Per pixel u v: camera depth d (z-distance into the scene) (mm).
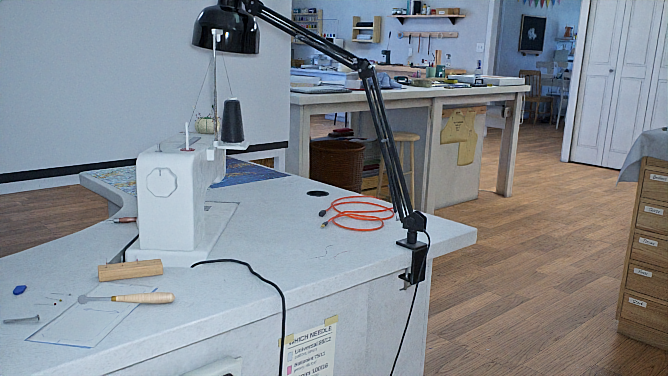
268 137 2615
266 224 1504
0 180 1895
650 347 2455
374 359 1471
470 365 2268
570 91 6311
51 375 828
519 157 6645
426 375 2188
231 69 2409
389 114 4378
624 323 2544
